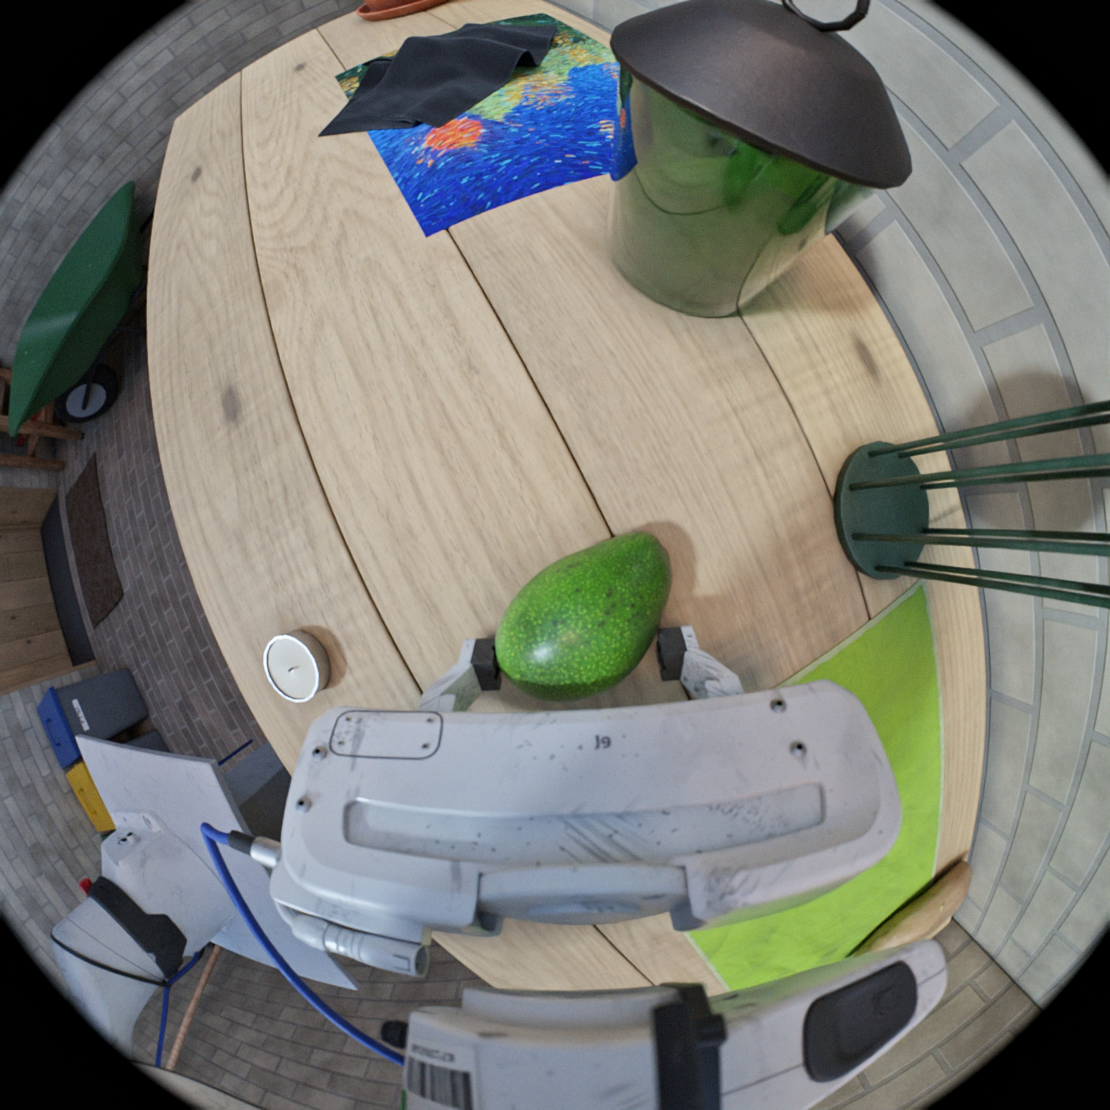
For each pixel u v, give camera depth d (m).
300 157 0.185
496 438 0.202
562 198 0.193
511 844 0.096
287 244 0.192
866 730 0.103
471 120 0.187
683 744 0.116
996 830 0.203
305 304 0.195
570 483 0.203
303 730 0.209
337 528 0.204
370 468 0.202
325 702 0.208
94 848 0.579
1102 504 0.088
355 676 0.208
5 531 0.740
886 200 0.145
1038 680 0.164
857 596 0.209
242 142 0.181
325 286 0.195
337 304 0.196
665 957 0.224
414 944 0.077
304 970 0.253
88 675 0.987
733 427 0.203
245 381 0.197
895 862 0.223
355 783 0.110
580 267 0.197
